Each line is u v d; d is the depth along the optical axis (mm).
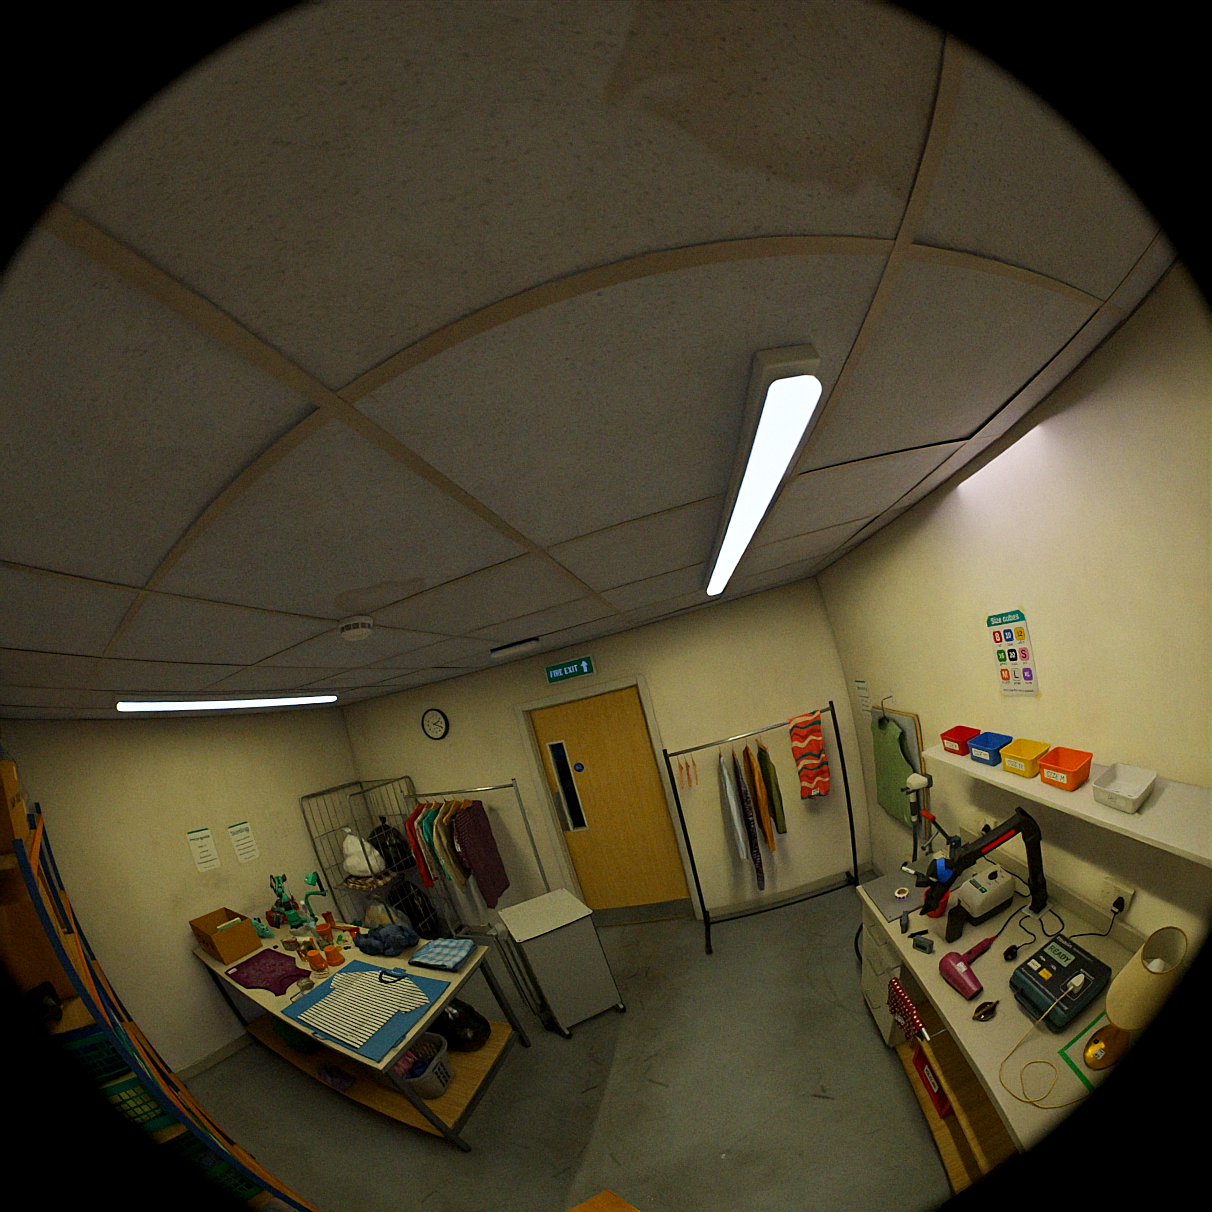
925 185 107
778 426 446
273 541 481
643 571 1316
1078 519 460
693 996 1632
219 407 229
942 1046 399
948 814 1268
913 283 241
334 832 2686
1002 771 747
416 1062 974
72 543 203
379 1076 788
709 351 370
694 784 2664
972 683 1085
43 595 206
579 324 305
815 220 188
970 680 1097
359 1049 681
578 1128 719
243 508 378
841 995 1192
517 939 1587
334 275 173
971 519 922
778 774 2540
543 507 677
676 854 2691
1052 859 527
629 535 945
